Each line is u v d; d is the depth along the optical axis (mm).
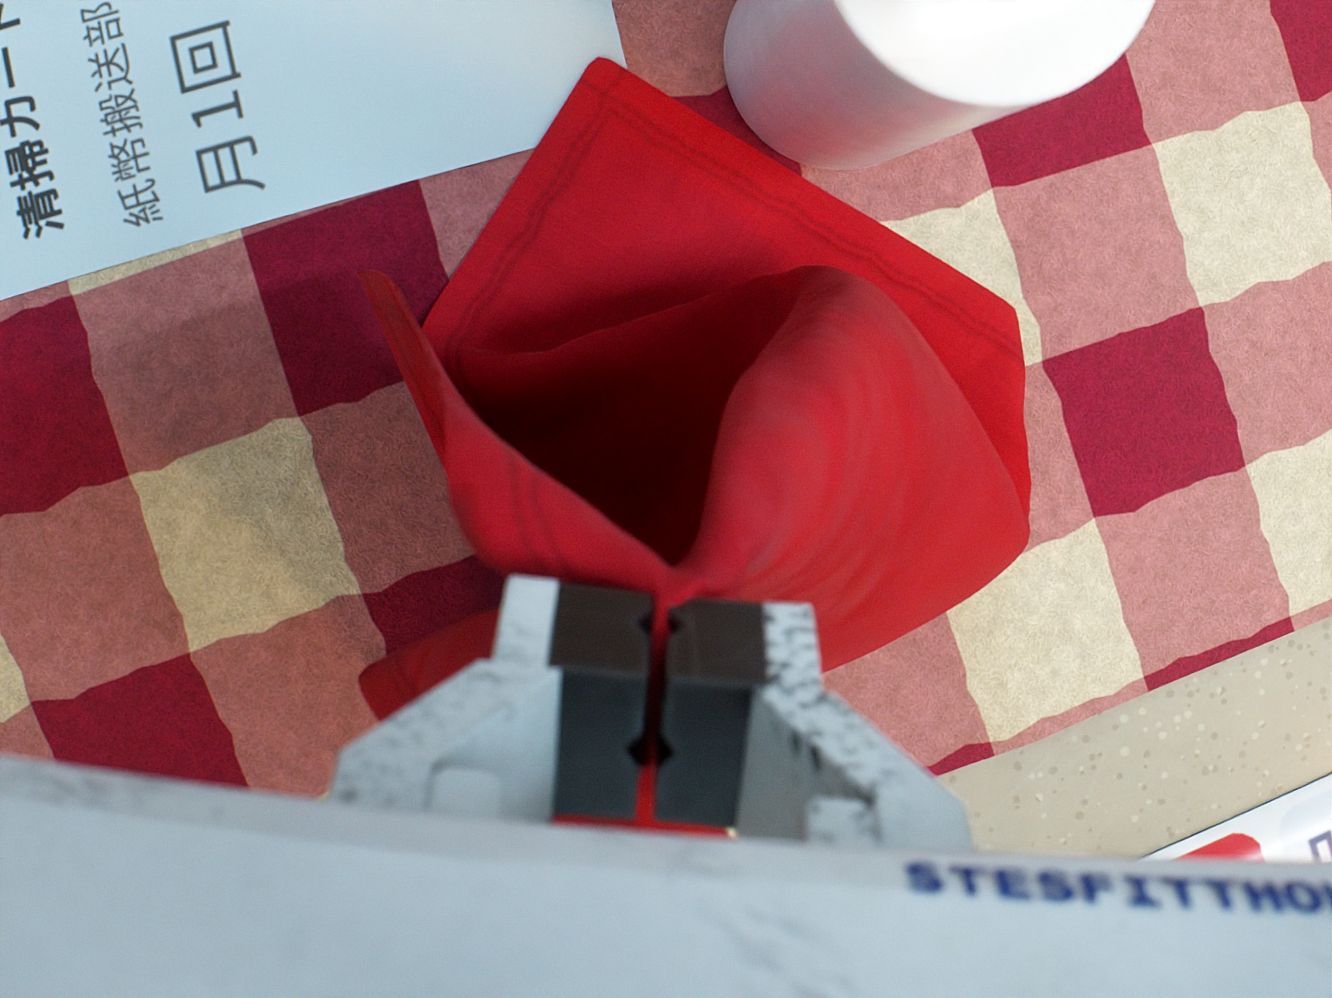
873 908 109
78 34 301
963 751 377
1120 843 396
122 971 84
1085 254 385
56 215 301
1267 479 403
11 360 298
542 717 138
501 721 131
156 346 311
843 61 241
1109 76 385
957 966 106
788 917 106
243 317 318
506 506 162
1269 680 409
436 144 331
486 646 201
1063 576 384
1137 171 388
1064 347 383
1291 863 126
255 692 320
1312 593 409
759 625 154
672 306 350
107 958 84
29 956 82
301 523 324
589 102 341
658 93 347
